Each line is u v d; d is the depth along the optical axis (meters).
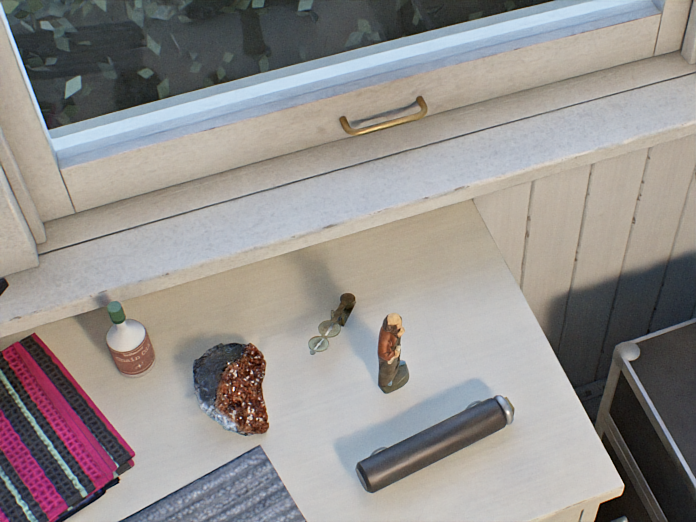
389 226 1.264
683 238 1.593
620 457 1.457
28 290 1.084
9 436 1.070
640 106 1.259
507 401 1.094
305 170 1.189
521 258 1.468
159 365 1.142
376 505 1.049
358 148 1.211
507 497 1.057
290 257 1.234
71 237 1.127
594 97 1.267
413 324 1.180
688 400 1.311
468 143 1.218
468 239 1.254
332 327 1.155
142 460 1.073
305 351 1.157
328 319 1.183
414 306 1.195
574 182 1.380
